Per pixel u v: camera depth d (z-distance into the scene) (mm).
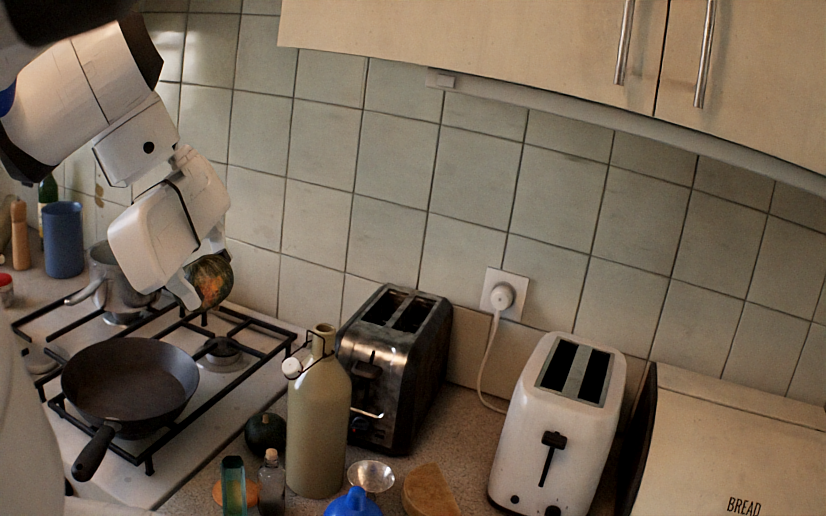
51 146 440
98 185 1398
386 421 917
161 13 1195
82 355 914
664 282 980
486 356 1097
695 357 992
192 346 1167
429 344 949
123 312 1146
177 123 1254
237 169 1227
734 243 915
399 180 1106
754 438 782
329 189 1162
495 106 1007
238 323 1283
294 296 1259
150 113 551
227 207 694
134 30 449
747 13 555
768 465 747
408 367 890
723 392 879
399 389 896
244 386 1075
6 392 144
